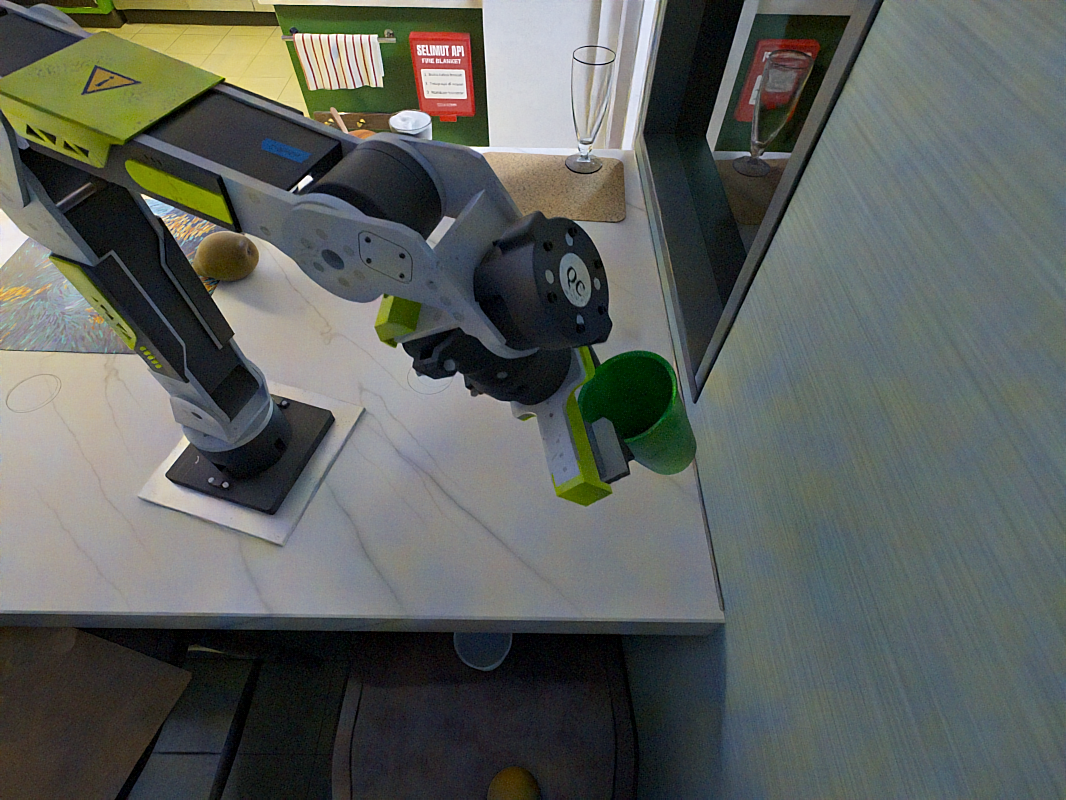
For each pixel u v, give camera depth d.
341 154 0.278
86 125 0.244
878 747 0.313
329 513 0.619
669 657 0.771
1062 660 0.207
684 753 0.692
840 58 0.356
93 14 3.544
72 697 0.747
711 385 0.611
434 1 1.687
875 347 0.322
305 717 1.282
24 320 0.788
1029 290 0.223
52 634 0.794
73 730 0.724
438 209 0.279
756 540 0.485
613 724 0.738
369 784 0.695
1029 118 0.224
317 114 1.995
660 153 0.964
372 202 0.242
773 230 0.455
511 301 0.242
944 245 0.269
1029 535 0.221
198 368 0.483
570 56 1.795
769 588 0.457
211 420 0.522
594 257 0.270
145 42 3.482
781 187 0.438
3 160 0.292
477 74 1.891
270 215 0.252
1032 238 0.222
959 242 0.260
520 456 0.667
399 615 0.555
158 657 0.781
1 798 0.680
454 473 0.652
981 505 0.245
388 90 1.938
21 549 0.589
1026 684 0.222
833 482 0.364
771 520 0.455
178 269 0.426
